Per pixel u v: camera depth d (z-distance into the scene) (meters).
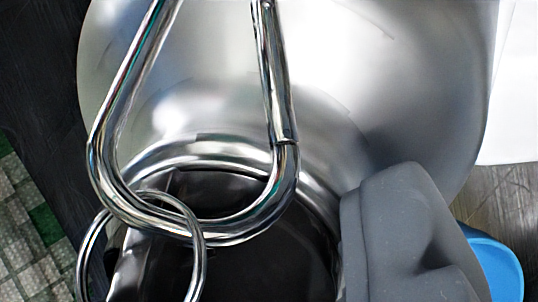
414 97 0.182
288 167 0.158
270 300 0.171
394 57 0.179
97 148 0.155
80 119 0.369
